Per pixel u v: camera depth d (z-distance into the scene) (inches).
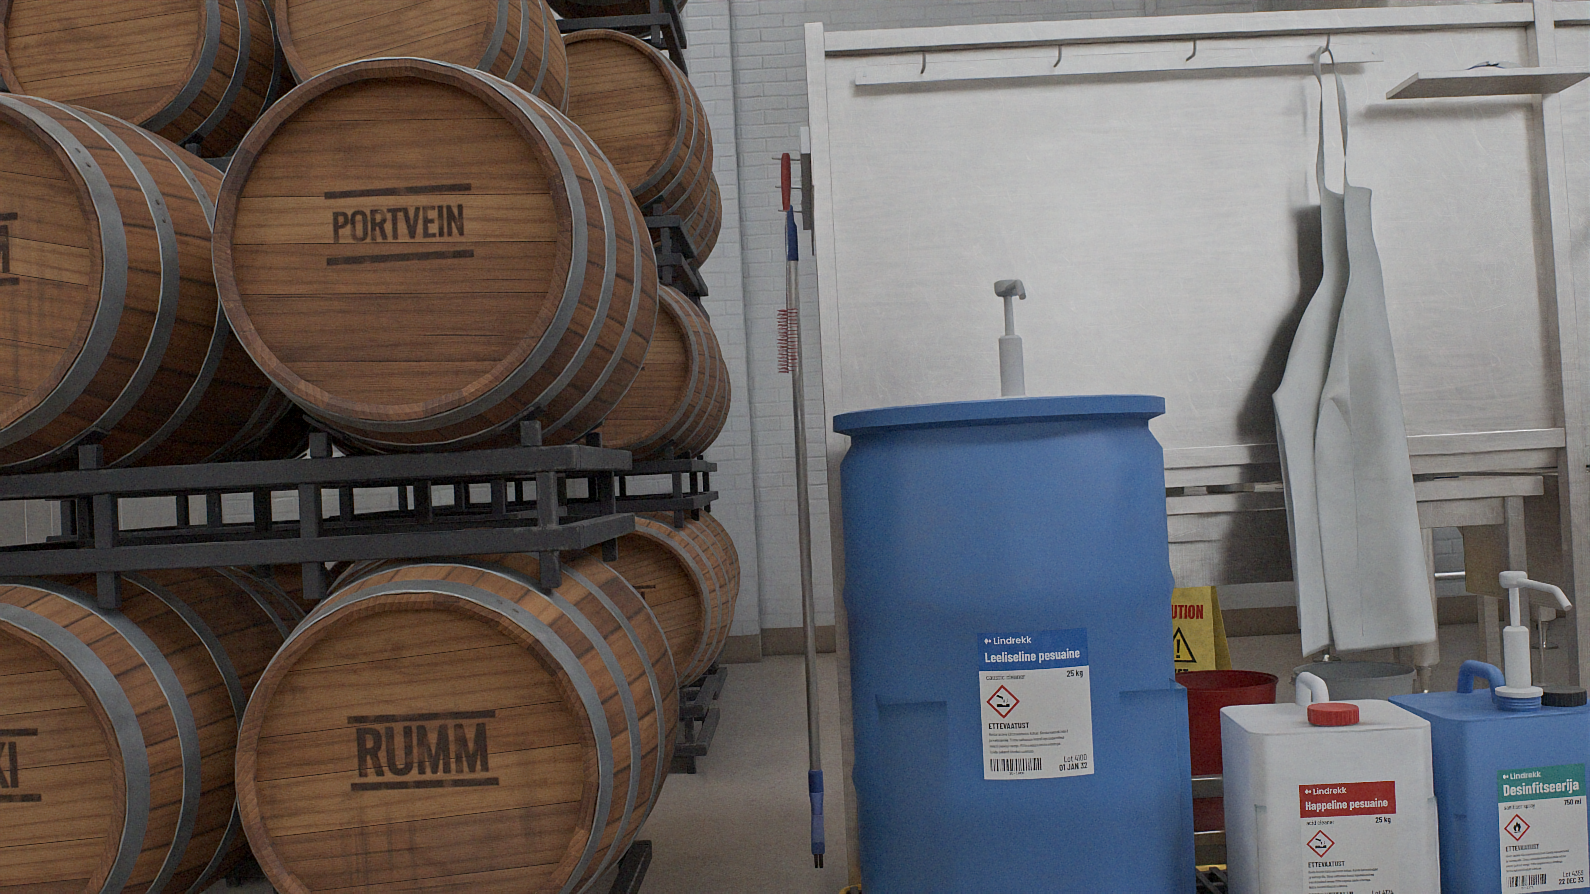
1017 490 84.28
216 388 97.35
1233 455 110.43
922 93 112.85
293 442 153.55
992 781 84.27
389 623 83.80
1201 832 114.08
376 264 84.28
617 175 96.81
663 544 176.01
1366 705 90.82
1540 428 111.68
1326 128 112.41
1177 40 112.71
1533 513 120.19
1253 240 112.28
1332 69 112.51
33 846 83.75
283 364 84.22
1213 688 123.96
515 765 83.52
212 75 135.15
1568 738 84.29
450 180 84.34
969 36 111.40
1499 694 86.24
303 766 83.67
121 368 86.41
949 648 85.34
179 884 90.91
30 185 84.65
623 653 90.76
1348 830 83.44
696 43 287.83
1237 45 112.64
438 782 83.54
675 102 177.32
